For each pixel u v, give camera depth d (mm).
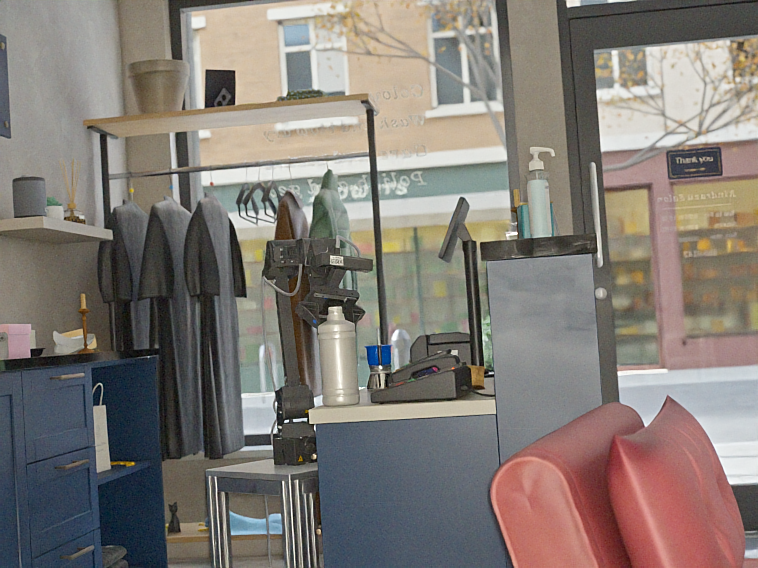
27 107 4081
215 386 4395
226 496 2998
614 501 1633
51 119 4281
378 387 2920
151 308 4356
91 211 4608
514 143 4909
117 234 4391
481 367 2845
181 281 4610
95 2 4809
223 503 2993
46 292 4132
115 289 4345
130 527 4252
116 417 4274
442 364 2557
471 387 2582
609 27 4806
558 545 1552
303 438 2988
